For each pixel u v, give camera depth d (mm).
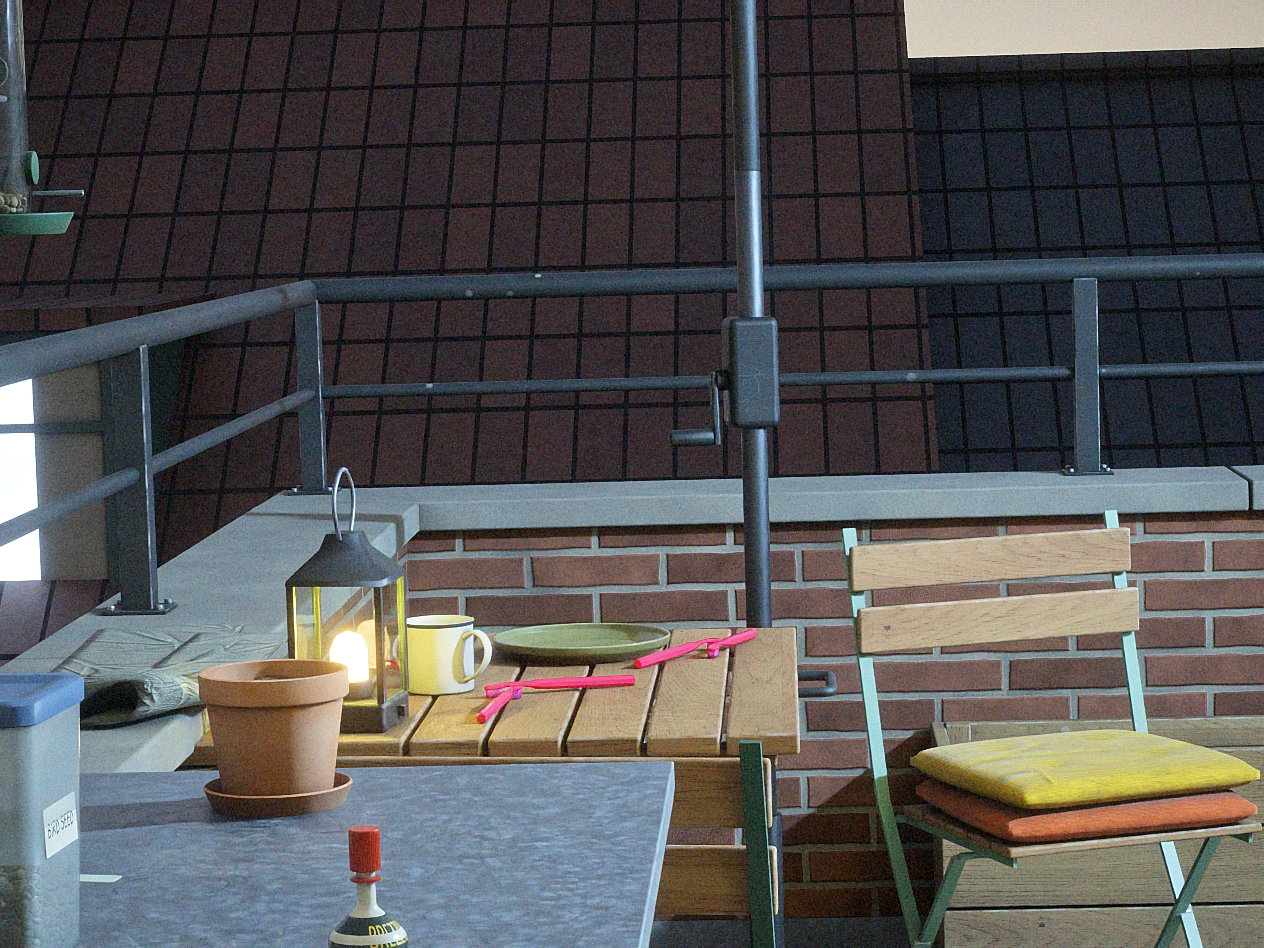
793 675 3635
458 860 1995
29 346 3424
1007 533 5331
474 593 5379
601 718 3377
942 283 5459
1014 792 4011
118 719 3154
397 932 1559
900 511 5311
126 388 3991
